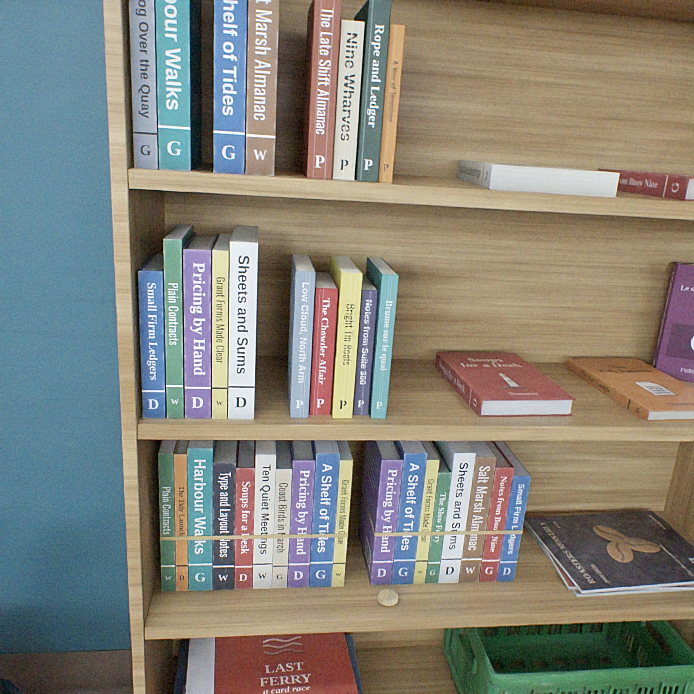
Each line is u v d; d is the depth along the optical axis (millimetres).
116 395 1100
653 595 1046
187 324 800
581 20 999
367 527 1062
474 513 1008
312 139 758
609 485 1270
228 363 851
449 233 1075
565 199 795
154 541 984
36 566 1179
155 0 698
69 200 996
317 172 770
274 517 964
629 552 1131
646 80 1039
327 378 862
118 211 731
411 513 993
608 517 1237
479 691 1113
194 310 796
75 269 1028
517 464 1035
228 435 834
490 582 1050
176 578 975
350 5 952
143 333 797
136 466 828
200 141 858
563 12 992
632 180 944
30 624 1214
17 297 1030
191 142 749
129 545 861
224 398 836
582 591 1021
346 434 855
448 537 1015
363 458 1183
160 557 1053
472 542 1024
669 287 1097
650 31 1017
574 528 1192
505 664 1281
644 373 1084
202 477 929
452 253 1086
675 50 1031
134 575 876
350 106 761
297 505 963
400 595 1006
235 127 738
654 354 1136
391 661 1285
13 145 963
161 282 781
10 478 1121
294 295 829
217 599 970
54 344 1060
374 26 729
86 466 1132
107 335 1067
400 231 1064
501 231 1085
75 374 1080
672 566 1099
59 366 1073
